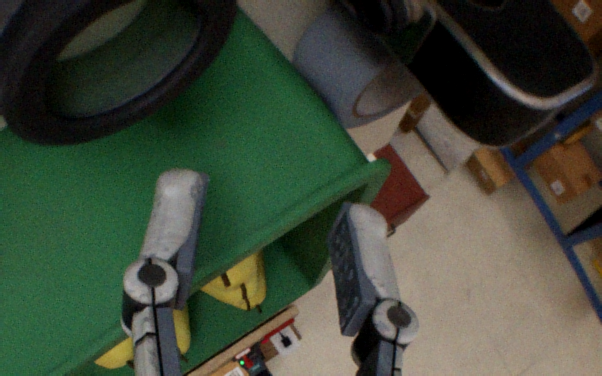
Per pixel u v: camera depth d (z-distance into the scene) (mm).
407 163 2522
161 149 180
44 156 183
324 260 389
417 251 2509
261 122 177
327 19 242
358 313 126
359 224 136
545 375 2461
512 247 2487
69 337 181
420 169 2519
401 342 118
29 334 182
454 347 2488
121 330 174
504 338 2477
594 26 1037
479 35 153
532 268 2479
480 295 2489
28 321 182
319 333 2518
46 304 182
